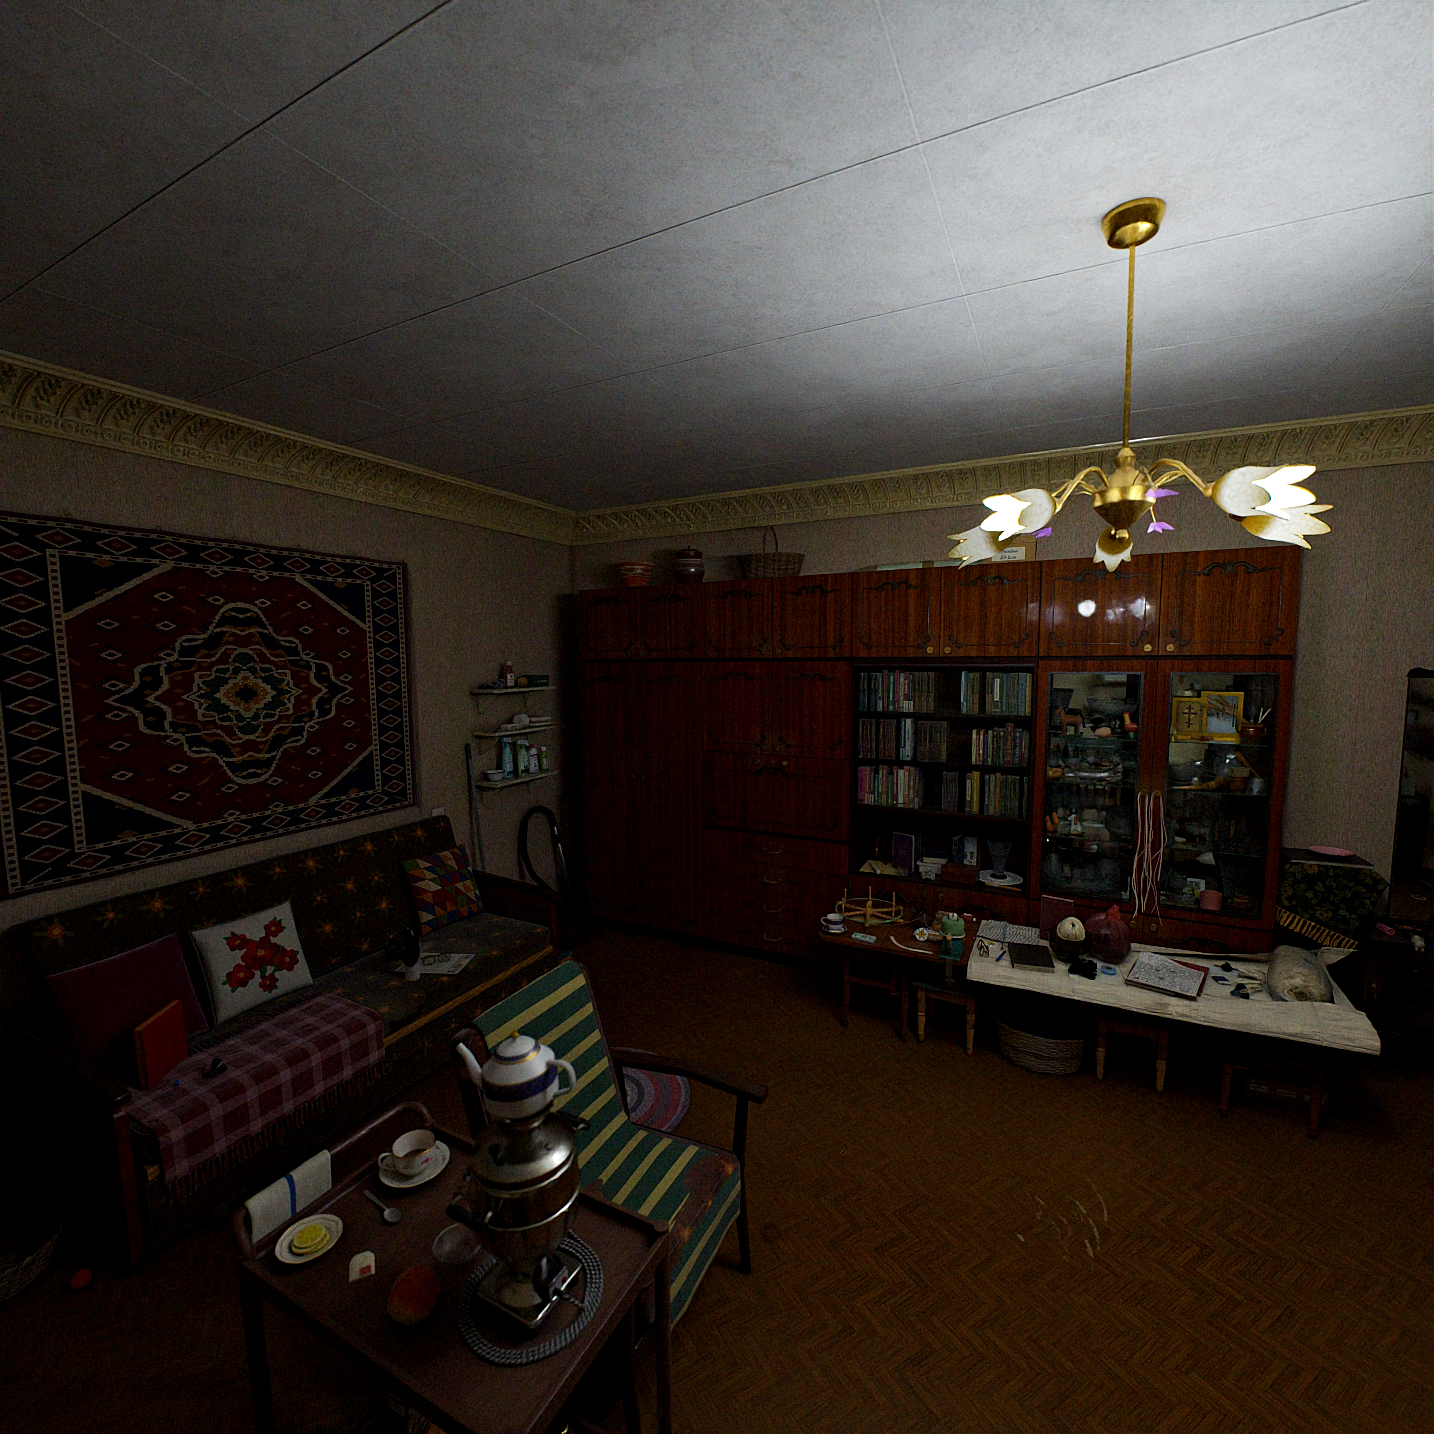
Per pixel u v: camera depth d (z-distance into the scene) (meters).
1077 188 1.388
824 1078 2.901
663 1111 2.685
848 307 1.876
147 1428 1.550
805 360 2.216
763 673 3.832
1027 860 3.296
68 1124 2.066
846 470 3.544
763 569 3.882
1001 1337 1.769
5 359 2.057
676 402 2.577
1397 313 1.886
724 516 4.264
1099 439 3.039
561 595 4.847
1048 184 1.377
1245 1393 1.610
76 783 2.458
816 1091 2.814
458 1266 1.233
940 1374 1.678
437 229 1.511
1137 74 1.104
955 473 3.513
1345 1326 1.766
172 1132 2.003
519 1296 1.127
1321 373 2.305
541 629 4.676
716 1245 1.745
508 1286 1.141
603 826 4.452
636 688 4.237
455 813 4.069
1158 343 2.091
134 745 2.619
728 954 4.131
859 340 2.076
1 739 2.276
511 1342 1.092
